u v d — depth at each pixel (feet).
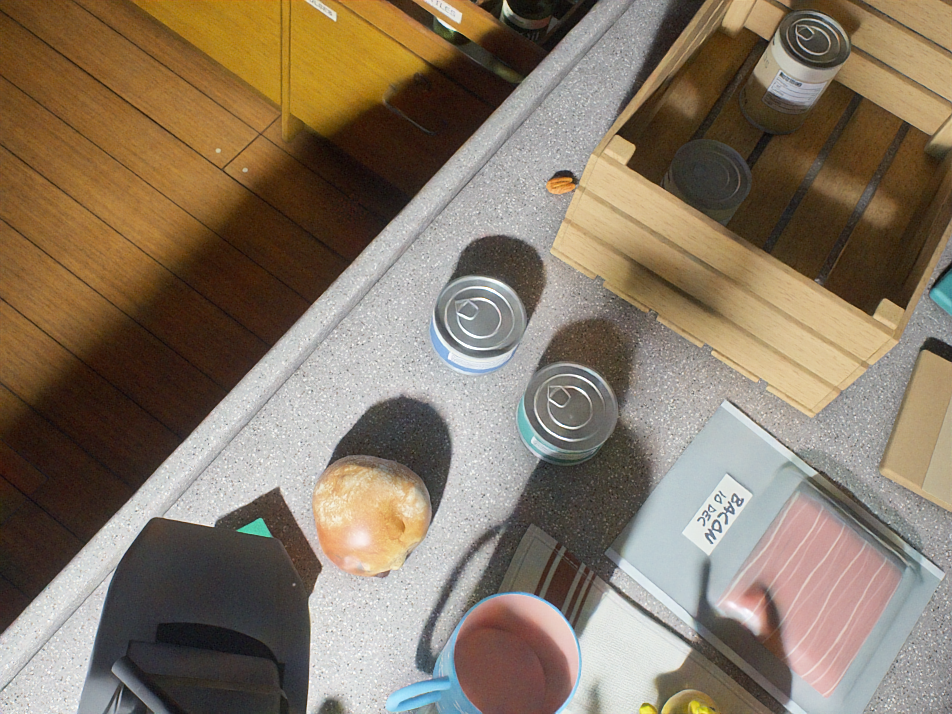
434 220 3.524
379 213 7.072
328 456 3.116
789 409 3.413
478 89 5.577
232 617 1.407
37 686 2.733
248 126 7.217
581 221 3.314
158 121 7.127
